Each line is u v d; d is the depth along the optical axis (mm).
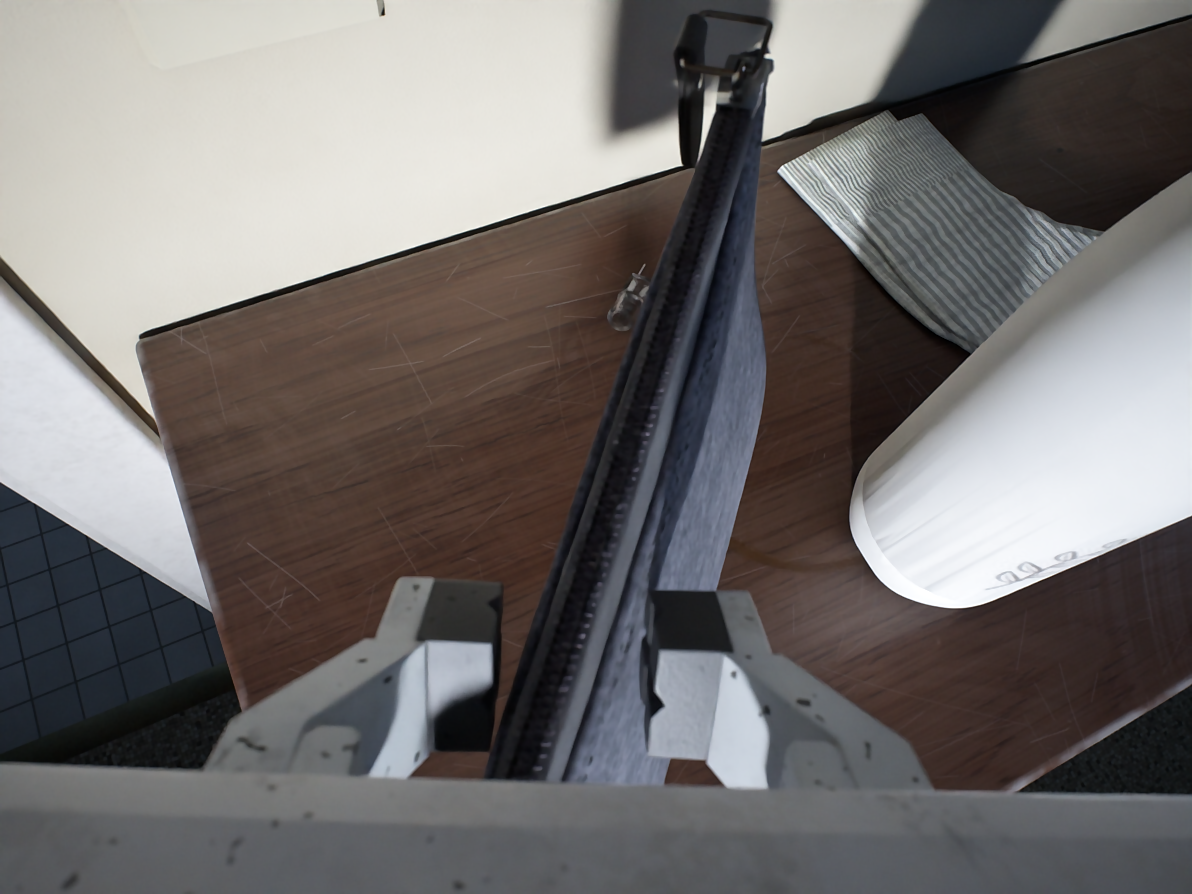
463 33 267
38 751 950
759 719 97
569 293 349
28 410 315
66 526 1058
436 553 299
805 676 97
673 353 119
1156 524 203
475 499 309
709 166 128
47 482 362
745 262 159
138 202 269
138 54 226
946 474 237
